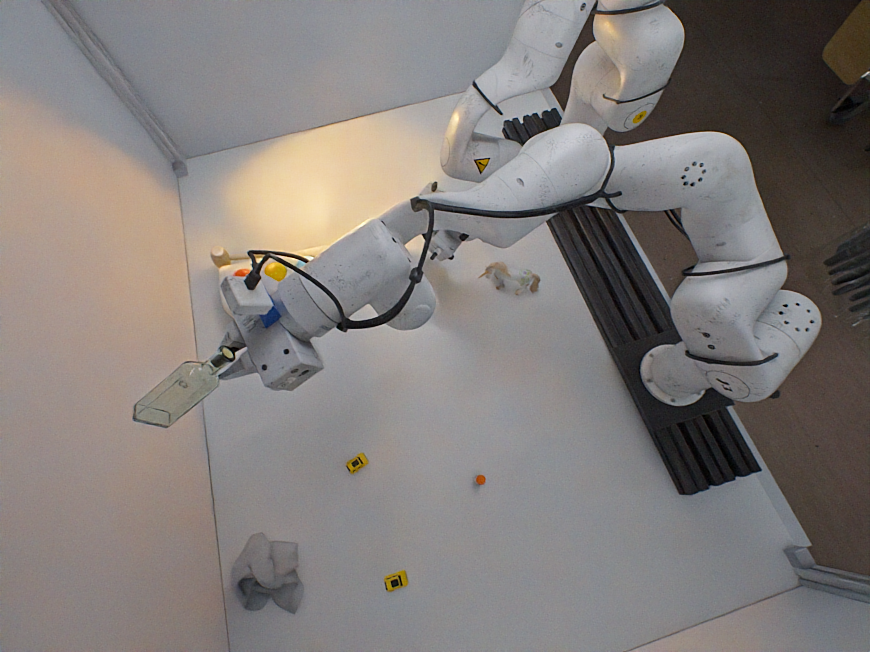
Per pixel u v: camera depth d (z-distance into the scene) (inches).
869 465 61.45
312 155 44.79
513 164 19.04
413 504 32.15
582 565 30.43
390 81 43.81
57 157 26.03
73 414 21.51
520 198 18.53
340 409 34.91
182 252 39.98
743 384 21.71
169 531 26.35
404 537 31.34
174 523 27.07
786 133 84.22
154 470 26.62
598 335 36.77
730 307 19.85
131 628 21.26
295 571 30.52
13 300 19.93
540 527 31.39
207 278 39.67
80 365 22.96
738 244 20.37
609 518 31.51
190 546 28.05
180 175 43.86
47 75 27.38
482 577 30.29
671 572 30.15
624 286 36.71
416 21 39.00
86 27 31.78
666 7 24.82
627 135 84.92
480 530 31.40
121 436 24.54
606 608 29.45
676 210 78.16
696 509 31.60
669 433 32.38
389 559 30.84
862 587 25.18
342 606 29.83
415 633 29.16
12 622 15.83
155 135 40.45
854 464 61.54
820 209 77.56
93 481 21.55
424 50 41.81
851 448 62.35
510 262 39.58
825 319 69.77
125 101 36.69
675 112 86.86
